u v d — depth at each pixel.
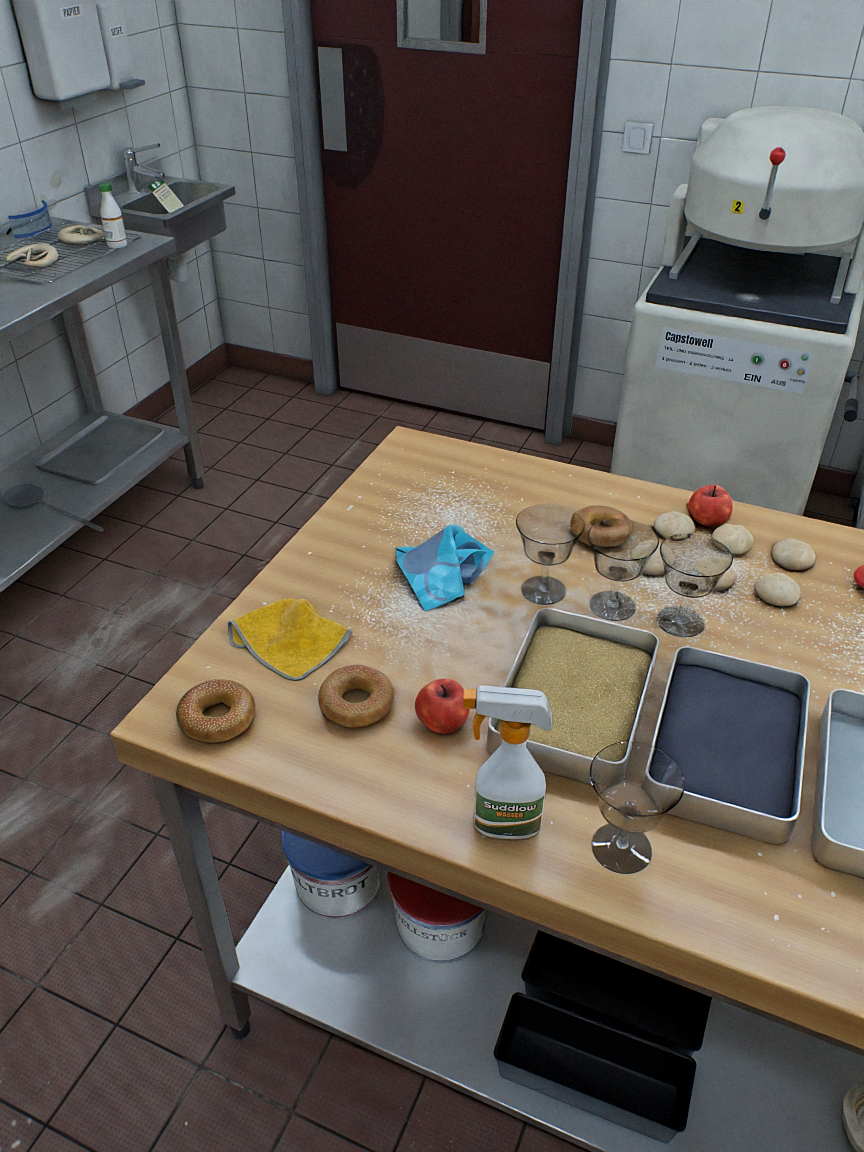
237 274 3.802
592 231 3.119
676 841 1.114
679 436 2.720
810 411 2.521
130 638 2.715
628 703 1.258
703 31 2.661
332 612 1.437
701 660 1.311
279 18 3.128
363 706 1.239
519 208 3.153
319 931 1.759
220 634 1.397
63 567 2.974
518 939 1.747
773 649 1.375
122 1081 1.758
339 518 1.632
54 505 2.857
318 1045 1.811
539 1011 1.574
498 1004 1.651
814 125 2.299
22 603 2.836
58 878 2.096
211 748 1.225
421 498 1.681
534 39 2.833
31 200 2.896
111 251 2.665
